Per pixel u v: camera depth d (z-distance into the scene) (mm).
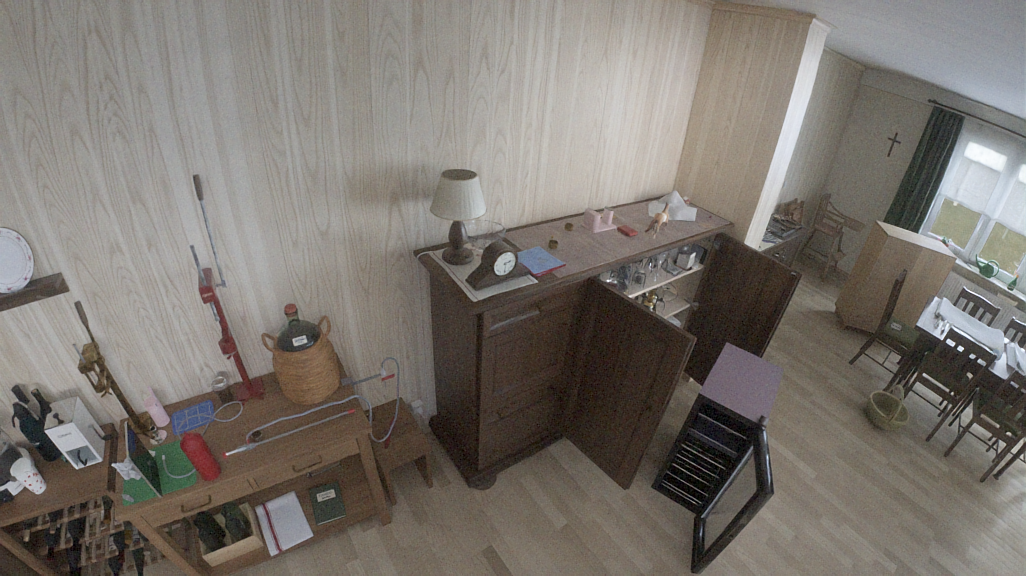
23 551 1033
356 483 2079
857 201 4587
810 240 5247
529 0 1592
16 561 1015
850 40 2251
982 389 2465
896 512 2133
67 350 1173
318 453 1530
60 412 1110
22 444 1157
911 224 3982
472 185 1621
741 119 2278
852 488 2317
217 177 1275
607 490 2332
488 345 1744
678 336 1627
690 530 2123
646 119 2343
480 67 1635
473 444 2122
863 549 1949
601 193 2435
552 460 2489
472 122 1745
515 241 2025
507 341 1803
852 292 3778
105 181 1056
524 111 1862
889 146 4085
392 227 1778
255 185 1367
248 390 1634
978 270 3552
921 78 3079
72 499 1074
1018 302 3199
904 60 2298
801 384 3165
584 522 2156
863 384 3183
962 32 1000
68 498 1071
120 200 1110
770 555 1976
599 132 2187
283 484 2007
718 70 2298
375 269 1830
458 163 1808
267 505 1875
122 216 1134
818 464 2493
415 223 1834
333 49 1294
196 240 1325
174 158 1162
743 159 2343
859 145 4382
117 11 863
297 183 1454
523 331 1832
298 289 1657
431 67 1523
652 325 1715
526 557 1972
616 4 1829
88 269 1127
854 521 2113
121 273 1205
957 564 1759
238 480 1323
